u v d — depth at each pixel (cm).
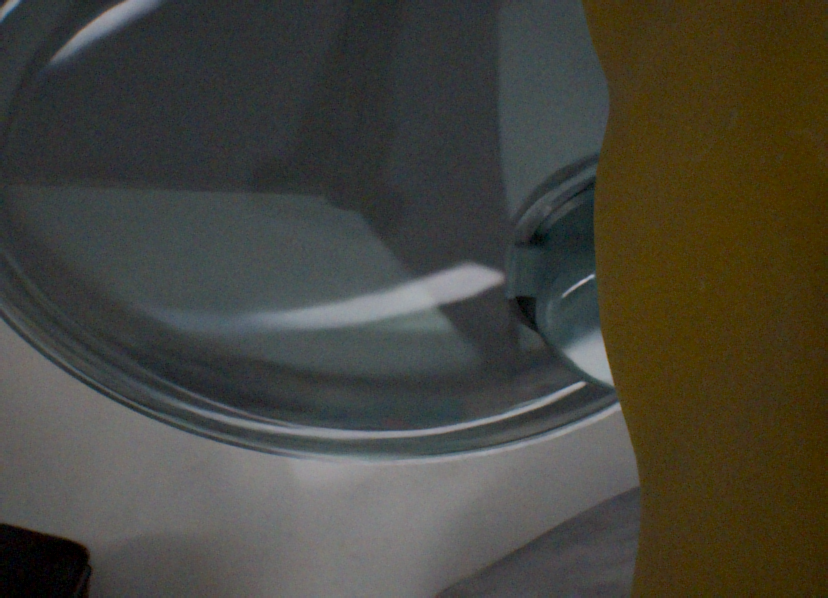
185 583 42.7
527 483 38.0
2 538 41.2
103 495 39.5
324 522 39.9
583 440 36.5
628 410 5.1
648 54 5.6
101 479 39.0
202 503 39.5
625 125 5.6
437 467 37.7
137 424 37.0
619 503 38.0
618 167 5.5
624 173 5.5
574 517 38.9
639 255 5.1
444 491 38.5
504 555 40.7
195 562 41.8
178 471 38.5
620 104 5.8
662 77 5.3
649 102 5.4
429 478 38.1
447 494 38.6
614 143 5.7
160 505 39.7
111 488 39.3
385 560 41.2
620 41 6.2
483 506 38.9
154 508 39.9
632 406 5.0
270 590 42.7
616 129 5.7
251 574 42.1
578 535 38.5
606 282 5.4
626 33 6.2
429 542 40.4
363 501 39.1
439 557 40.9
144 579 42.7
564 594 37.8
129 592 43.3
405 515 39.4
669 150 5.0
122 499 39.6
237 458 37.9
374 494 38.8
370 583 42.1
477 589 40.9
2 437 37.8
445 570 41.4
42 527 40.9
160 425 37.0
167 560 41.8
